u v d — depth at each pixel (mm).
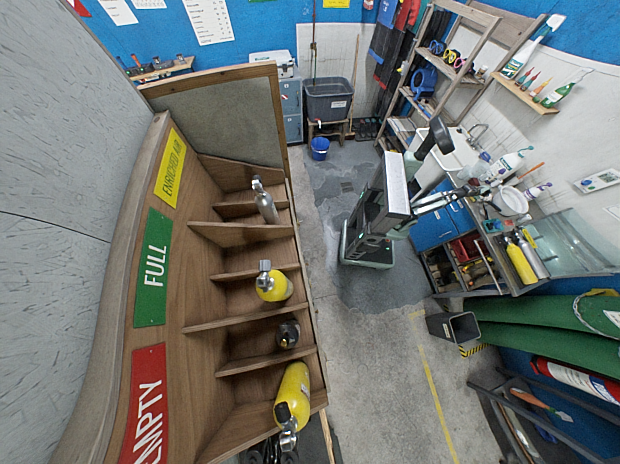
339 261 1777
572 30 802
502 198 1045
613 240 782
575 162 851
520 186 1149
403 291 1740
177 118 600
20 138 218
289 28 1539
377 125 2834
